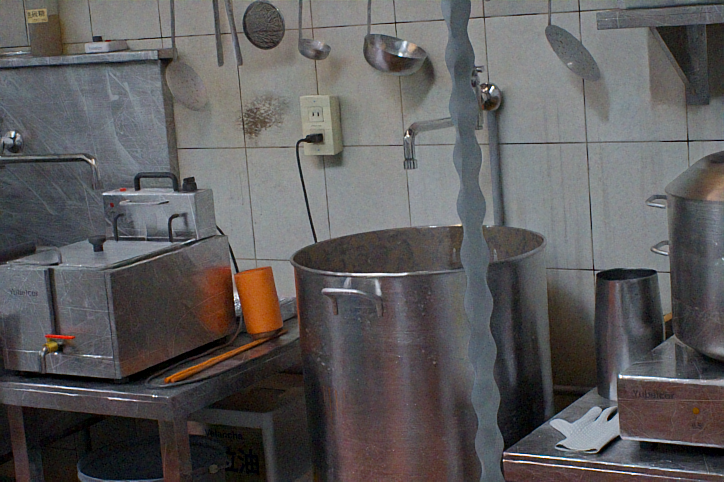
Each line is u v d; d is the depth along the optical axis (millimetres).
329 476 2699
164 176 3043
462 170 210
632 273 2621
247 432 3084
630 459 2259
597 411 2483
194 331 2946
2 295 2874
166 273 2867
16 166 3660
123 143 3475
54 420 3072
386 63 2966
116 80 3450
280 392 3197
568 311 3017
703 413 2216
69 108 3538
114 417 3702
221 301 3020
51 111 3569
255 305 3016
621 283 2519
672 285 2341
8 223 3710
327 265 2915
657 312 2545
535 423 2666
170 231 2991
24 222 3681
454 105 209
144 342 2815
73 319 2792
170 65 3289
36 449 2930
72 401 2791
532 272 2639
